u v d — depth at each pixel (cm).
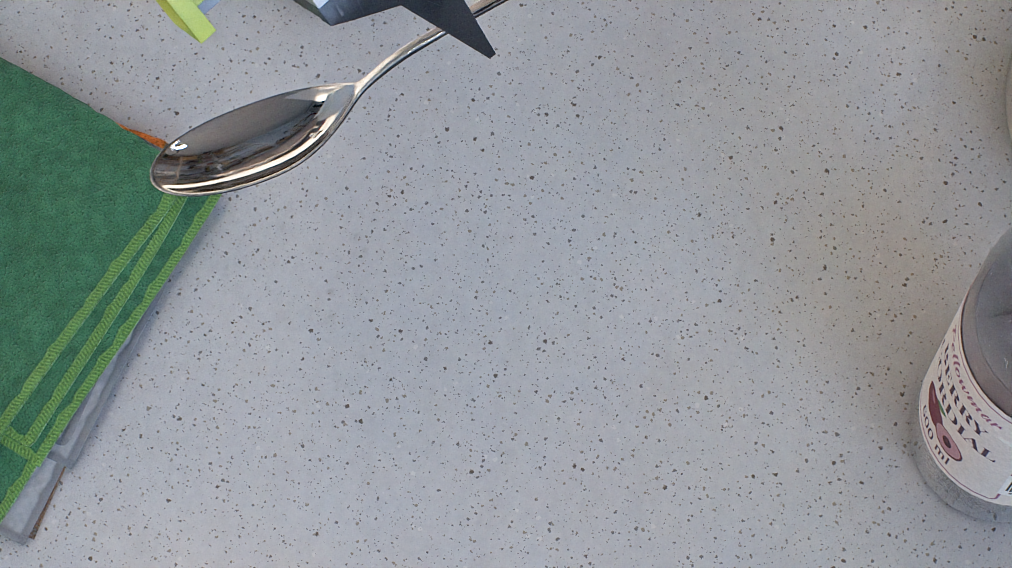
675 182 94.9
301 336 92.9
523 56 97.0
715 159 95.2
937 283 93.2
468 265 93.8
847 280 93.3
